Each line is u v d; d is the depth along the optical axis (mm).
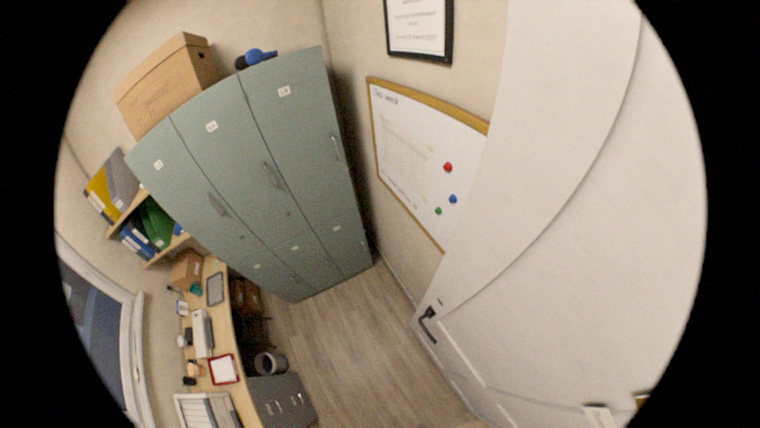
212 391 509
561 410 110
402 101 488
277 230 931
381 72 519
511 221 187
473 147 347
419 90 420
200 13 290
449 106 343
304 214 961
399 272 1557
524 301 214
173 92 318
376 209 1344
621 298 69
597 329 93
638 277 52
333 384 1138
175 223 832
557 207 125
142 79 192
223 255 820
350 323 1506
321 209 1001
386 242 1508
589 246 107
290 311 1582
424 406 969
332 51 769
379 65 507
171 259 970
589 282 109
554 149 109
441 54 292
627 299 61
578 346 117
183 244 993
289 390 917
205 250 1159
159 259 825
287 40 655
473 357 468
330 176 891
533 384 207
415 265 1075
